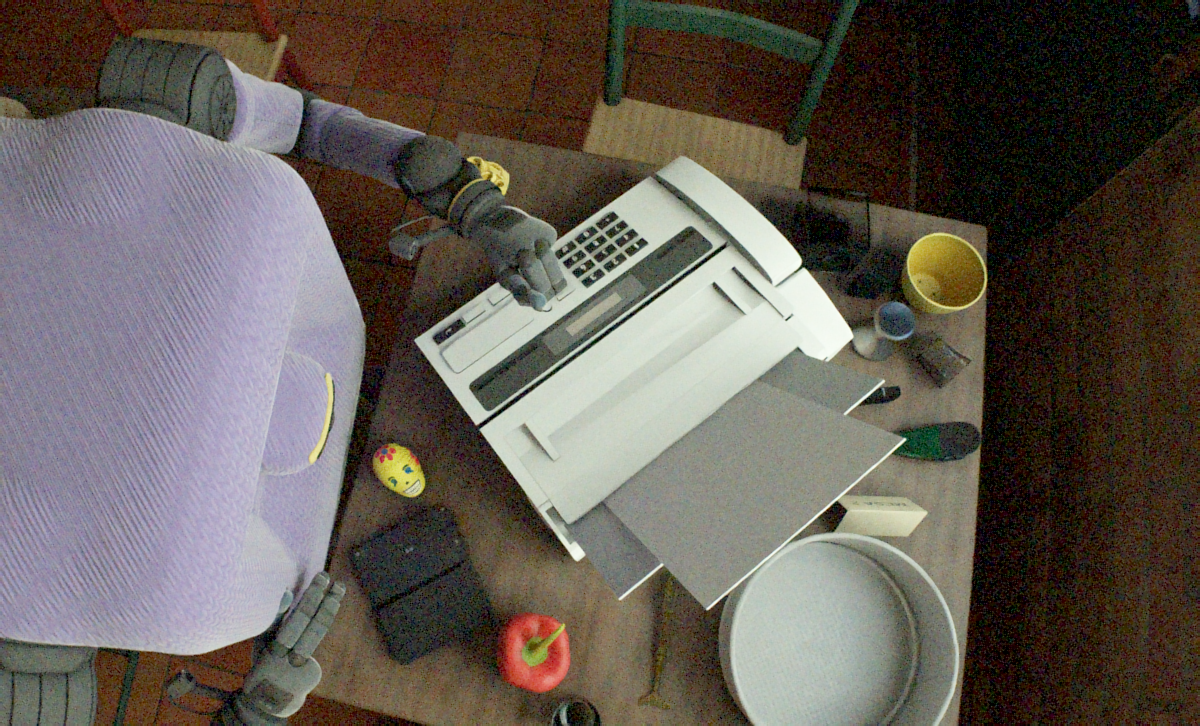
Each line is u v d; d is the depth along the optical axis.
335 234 1.766
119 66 0.545
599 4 1.972
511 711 0.760
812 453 0.600
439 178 0.719
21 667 0.425
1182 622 0.677
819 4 1.969
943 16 1.728
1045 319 1.067
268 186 0.538
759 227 0.785
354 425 1.073
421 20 1.963
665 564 0.583
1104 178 0.980
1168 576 0.712
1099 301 0.932
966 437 0.798
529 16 1.961
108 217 0.491
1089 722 0.784
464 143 0.972
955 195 1.521
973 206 1.448
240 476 0.499
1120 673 0.752
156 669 1.462
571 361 0.761
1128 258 0.879
